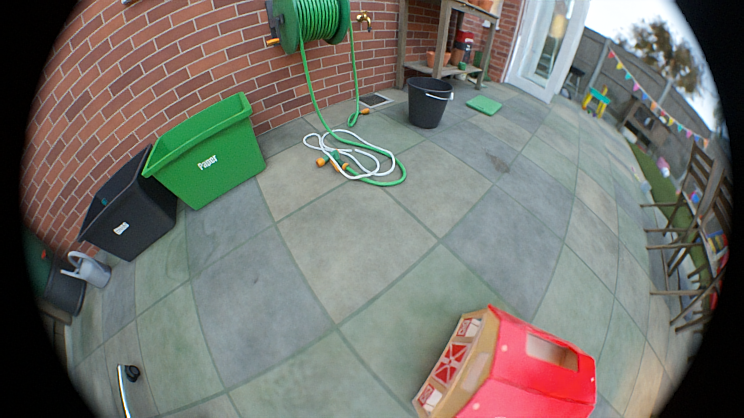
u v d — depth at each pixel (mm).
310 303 507
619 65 1405
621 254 509
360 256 611
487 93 1678
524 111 1477
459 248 625
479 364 279
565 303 445
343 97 1349
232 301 481
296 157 935
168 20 317
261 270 562
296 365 385
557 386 138
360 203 749
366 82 1382
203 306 449
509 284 527
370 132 1071
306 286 542
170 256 544
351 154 941
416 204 746
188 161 551
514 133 1155
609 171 977
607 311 366
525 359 196
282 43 722
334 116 1209
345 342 441
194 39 481
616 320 323
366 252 621
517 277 540
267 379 344
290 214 713
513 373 178
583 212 705
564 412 97
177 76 532
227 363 348
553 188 815
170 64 466
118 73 261
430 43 1461
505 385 166
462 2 789
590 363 151
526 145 1067
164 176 493
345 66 1176
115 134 388
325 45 980
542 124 1337
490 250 613
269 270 565
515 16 1292
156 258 524
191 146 517
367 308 505
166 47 398
